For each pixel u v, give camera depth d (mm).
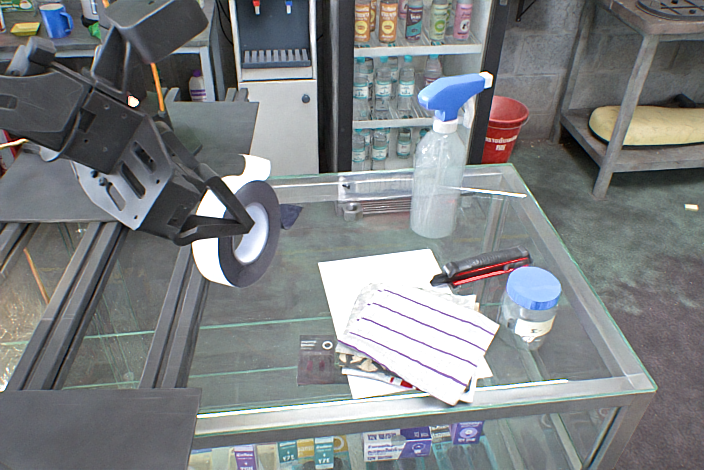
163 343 670
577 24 2714
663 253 2357
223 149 999
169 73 2622
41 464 546
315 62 2271
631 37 2789
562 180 2768
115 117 353
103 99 343
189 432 574
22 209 857
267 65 2240
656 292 2180
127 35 330
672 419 1752
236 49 2201
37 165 951
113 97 348
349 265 840
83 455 554
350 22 1941
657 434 1712
